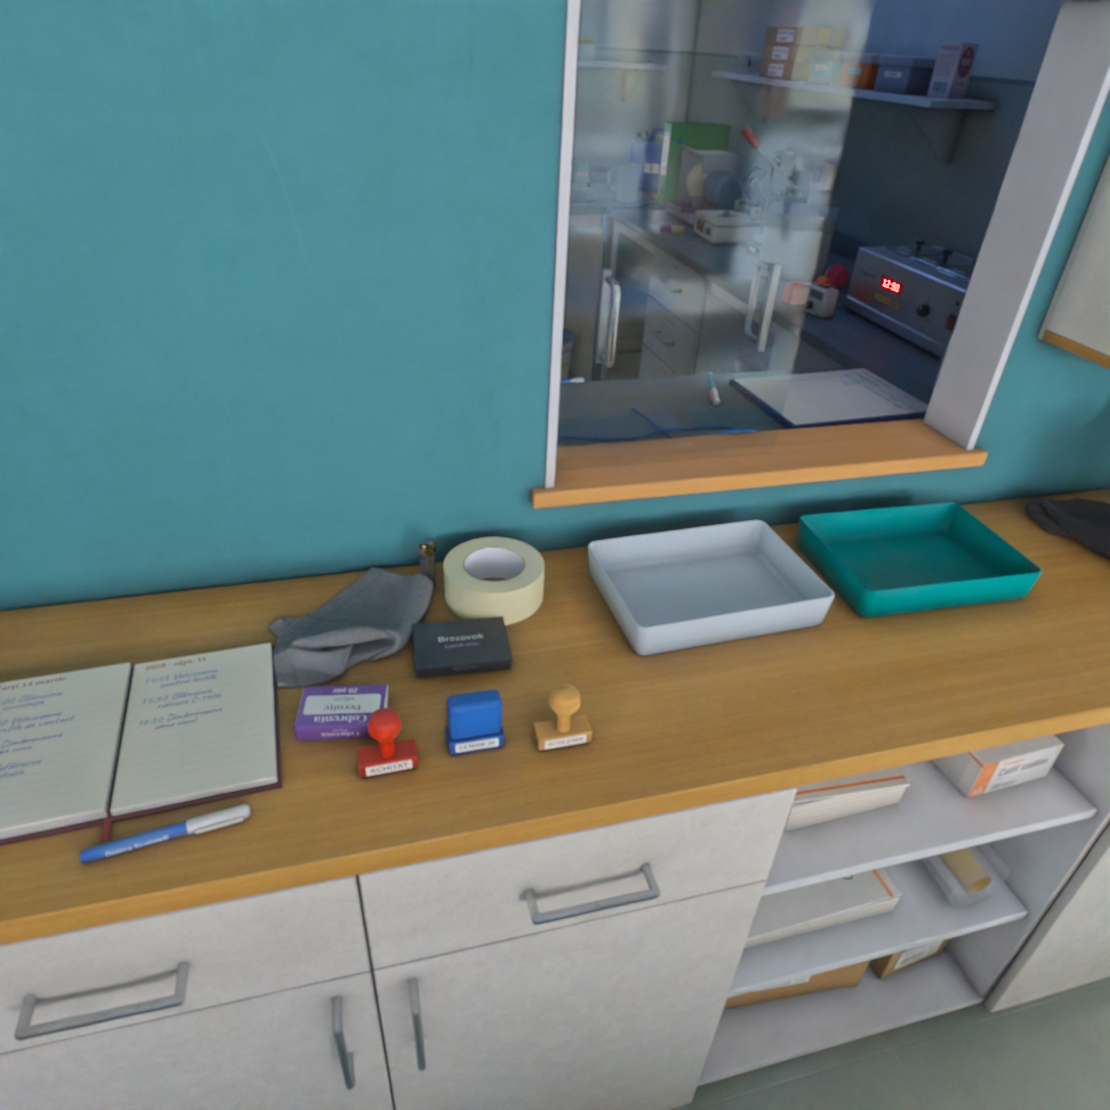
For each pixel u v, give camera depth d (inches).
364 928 30.88
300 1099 36.25
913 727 33.87
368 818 28.78
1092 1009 58.93
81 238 30.26
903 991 55.28
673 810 30.95
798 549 45.40
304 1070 34.89
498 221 33.92
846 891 48.97
